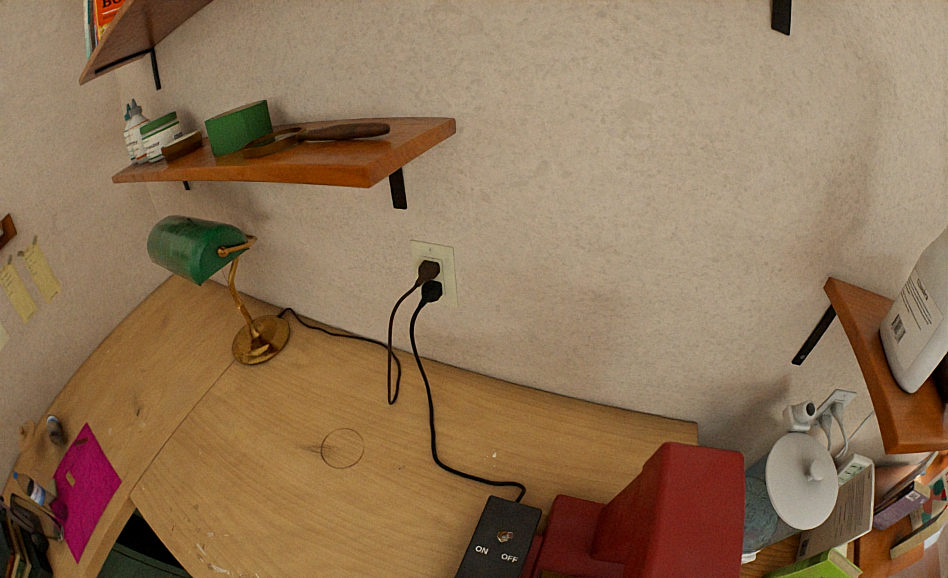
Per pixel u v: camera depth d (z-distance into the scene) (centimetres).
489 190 41.2
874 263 23.9
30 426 30.0
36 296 41.8
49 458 31.8
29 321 39.0
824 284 29.5
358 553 38.4
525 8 26.5
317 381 63.3
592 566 33.6
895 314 16.4
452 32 30.3
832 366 34.6
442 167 41.4
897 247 20.7
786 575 26.4
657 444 50.7
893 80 11.5
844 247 25.7
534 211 40.8
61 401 46.7
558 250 42.9
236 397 58.9
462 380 63.8
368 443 53.4
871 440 37.0
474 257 48.5
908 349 13.2
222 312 79.2
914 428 10.1
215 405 56.7
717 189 30.4
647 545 19.0
